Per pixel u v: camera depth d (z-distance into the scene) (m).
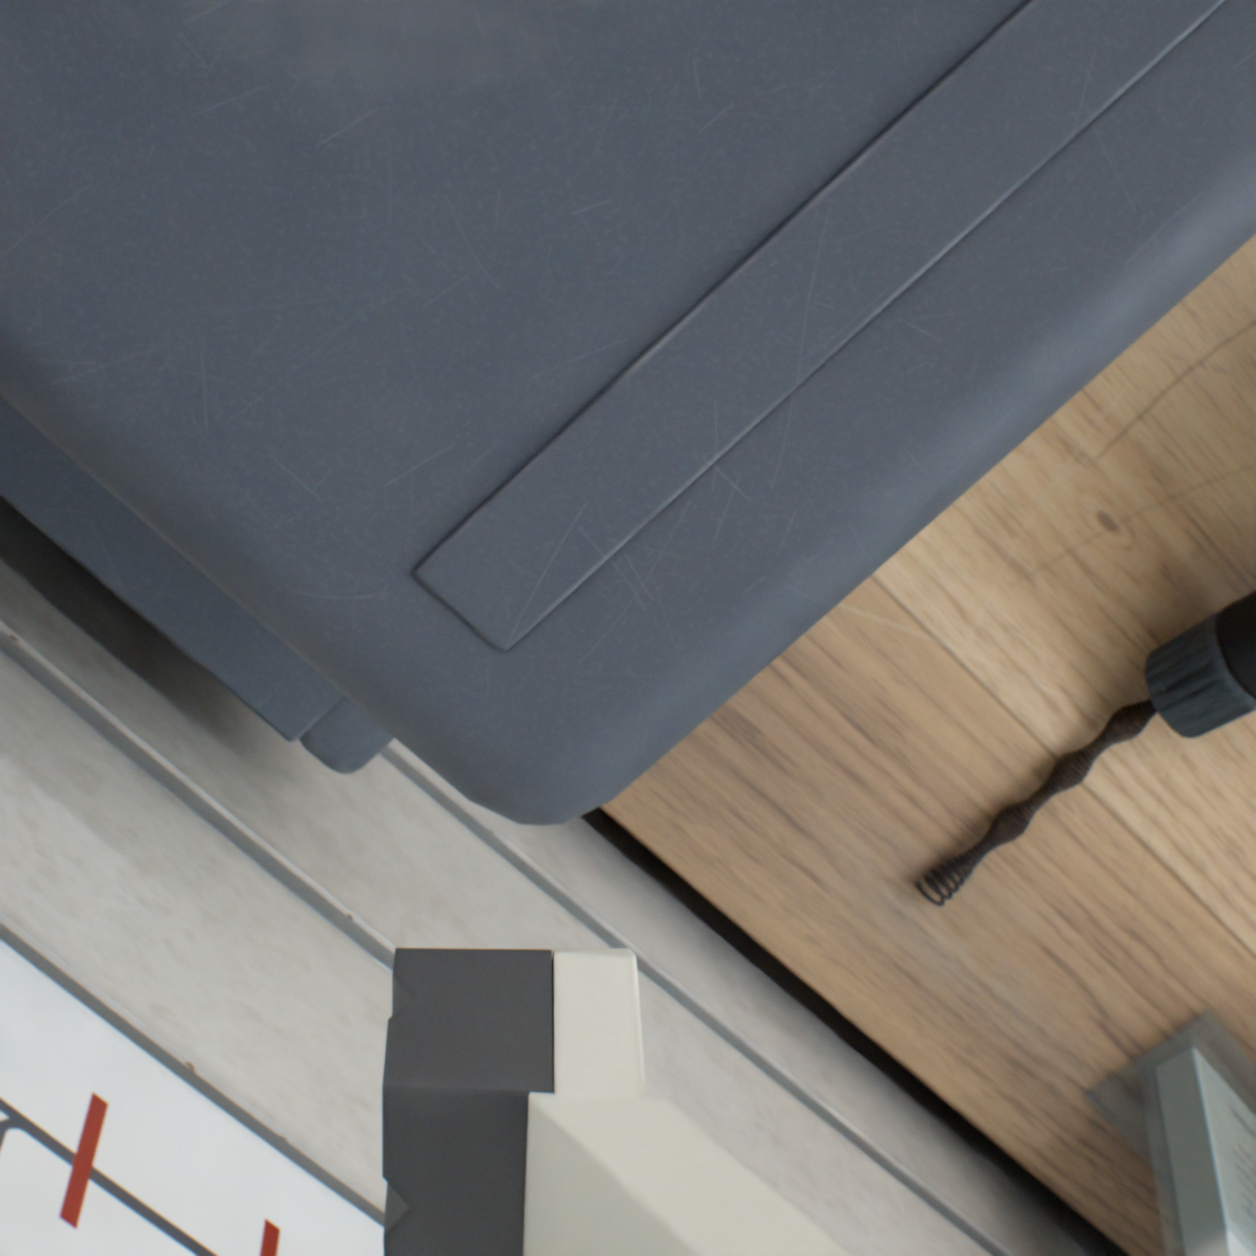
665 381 0.327
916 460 0.336
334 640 0.347
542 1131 0.118
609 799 0.367
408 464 0.333
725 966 0.729
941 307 0.325
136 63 0.305
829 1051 0.747
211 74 0.306
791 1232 0.107
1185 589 0.679
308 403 0.328
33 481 0.504
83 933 0.456
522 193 0.316
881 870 0.718
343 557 0.339
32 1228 0.367
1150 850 0.719
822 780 0.703
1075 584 0.677
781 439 0.333
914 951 0.732
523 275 0.321
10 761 0.481
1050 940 0.733
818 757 0.700
